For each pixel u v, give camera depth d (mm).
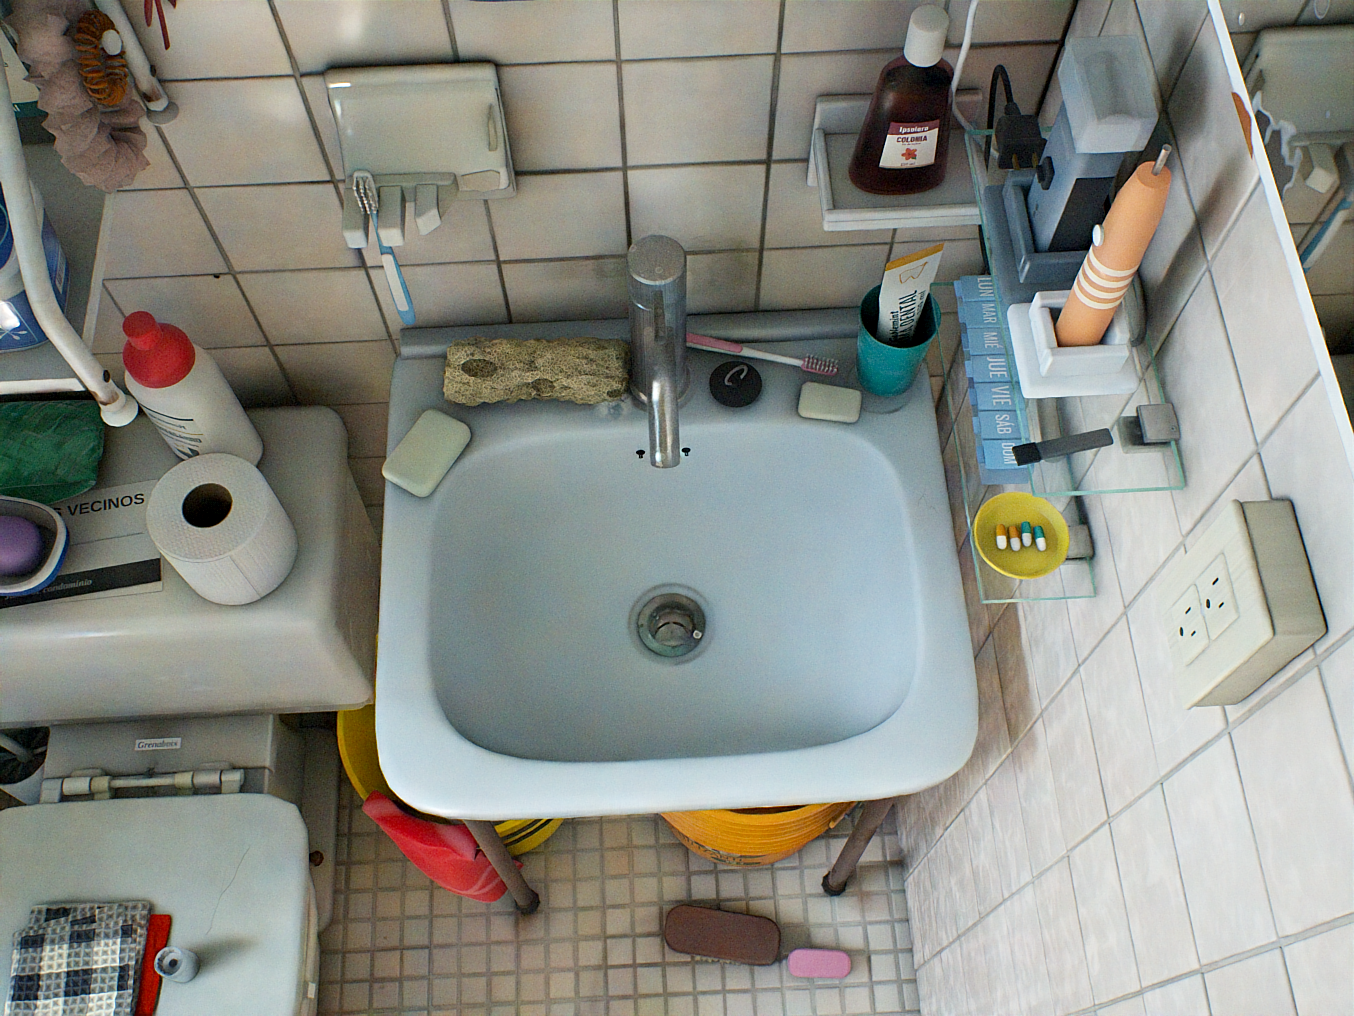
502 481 1236
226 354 1260
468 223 1105
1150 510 835
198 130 989
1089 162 735
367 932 1755
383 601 1132
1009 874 1225
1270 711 684
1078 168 740
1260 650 637
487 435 1198
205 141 1000
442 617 1167
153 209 1067
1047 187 779
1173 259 778
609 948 1746
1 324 780
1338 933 626
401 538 1155
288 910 1376
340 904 1771
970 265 1195
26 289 738
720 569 1283
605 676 1237
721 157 1048
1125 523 879
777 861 1789
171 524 1125
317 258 1136
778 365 1228
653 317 1043
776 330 1235
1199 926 788
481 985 1726
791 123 1017
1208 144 724
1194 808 788
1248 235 682
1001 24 938
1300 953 665
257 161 1023
